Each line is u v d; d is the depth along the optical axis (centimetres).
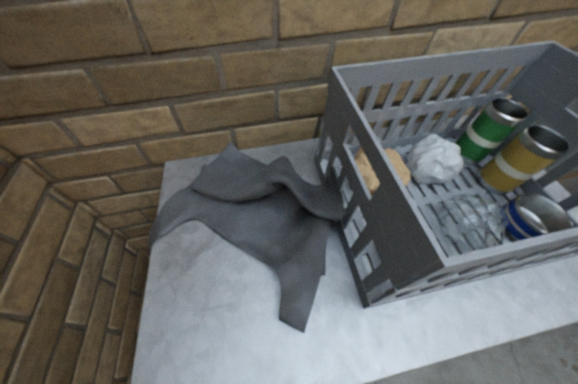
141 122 42.8
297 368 30.1
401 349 31.2
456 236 39.8
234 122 47.0
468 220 41.9
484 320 33.1
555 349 113.2
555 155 35.5
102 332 58.5
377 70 35.7
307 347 31.4
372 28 38.2
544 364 109.9
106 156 47.0
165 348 31.4
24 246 42.1
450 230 40.4
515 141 39.4
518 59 39.8
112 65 34.6
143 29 31.7
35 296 42.8
